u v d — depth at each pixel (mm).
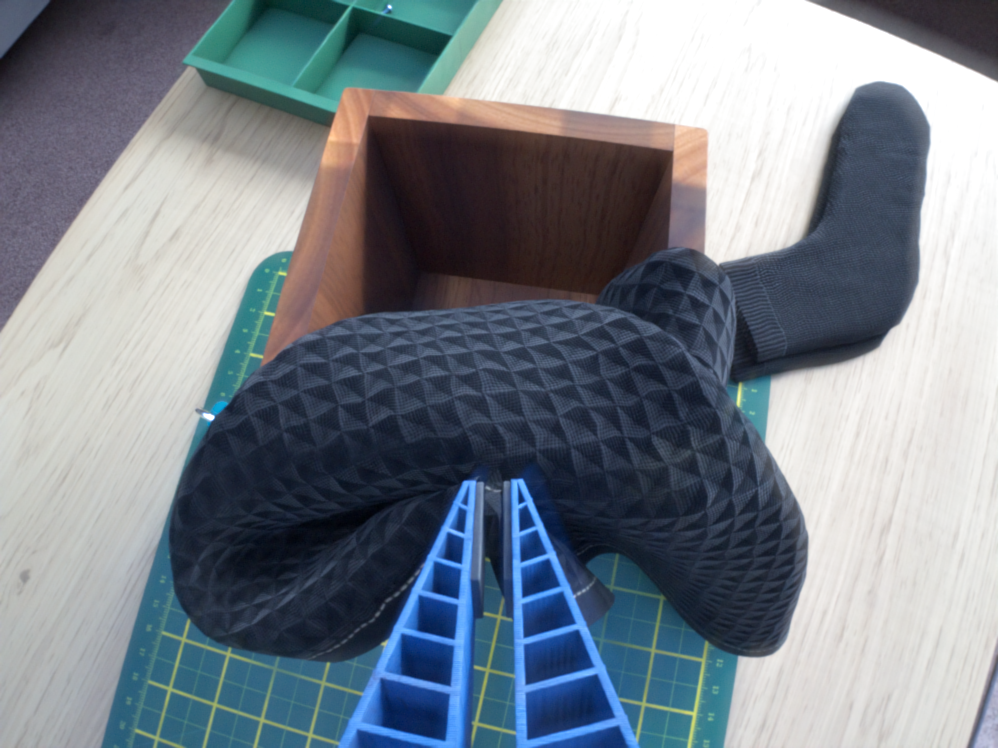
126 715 261
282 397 155
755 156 345
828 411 299
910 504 283
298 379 156
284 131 360
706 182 183
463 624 102
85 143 1145
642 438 150
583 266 278
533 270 291
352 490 160
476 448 148
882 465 290
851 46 371
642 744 253
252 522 168
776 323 298
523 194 227
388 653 96
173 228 342
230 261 334
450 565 116
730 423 150
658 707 258
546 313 177
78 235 343
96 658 272
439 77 348
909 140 331
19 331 326
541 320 175
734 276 307
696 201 181
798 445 294
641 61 369
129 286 332
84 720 263
